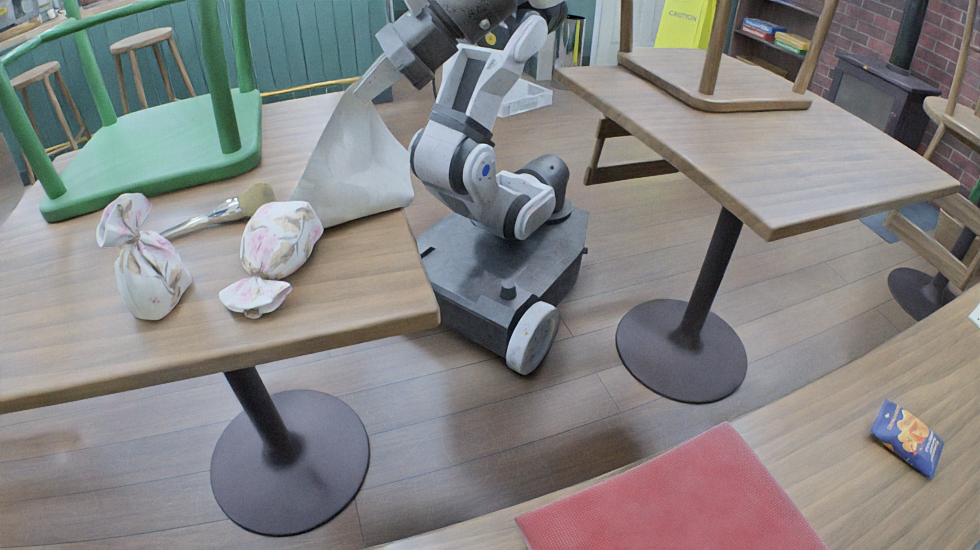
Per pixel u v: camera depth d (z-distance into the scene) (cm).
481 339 132.3
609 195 207.8
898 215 130.4
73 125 224.8
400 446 116.5
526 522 55.3
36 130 197.6
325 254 53.7
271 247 46.6
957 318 86.4
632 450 115.7
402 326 47.3
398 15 471.7
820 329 146.6
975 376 73.2
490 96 107.1
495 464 113.3
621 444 117.1
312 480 106.0
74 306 46.4
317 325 45.4
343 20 251.3
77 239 56.7
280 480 105.0
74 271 51.3
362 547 96.6
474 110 104.4
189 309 46.6
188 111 84.0
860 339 142.5
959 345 80.0
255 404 92.9
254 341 43.6
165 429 115.7
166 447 111.5
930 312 149.2
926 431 60.1
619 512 54.5
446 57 50.6
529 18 102.9
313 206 53.0
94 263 52.5
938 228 187.5
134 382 40.7
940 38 183.2
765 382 130.6
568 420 122.8
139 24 209.1
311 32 249.4
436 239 152.8
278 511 99.9
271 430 99.6
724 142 79.7
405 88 312.8
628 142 251.1
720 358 135.3
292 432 114.5
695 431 119.2
